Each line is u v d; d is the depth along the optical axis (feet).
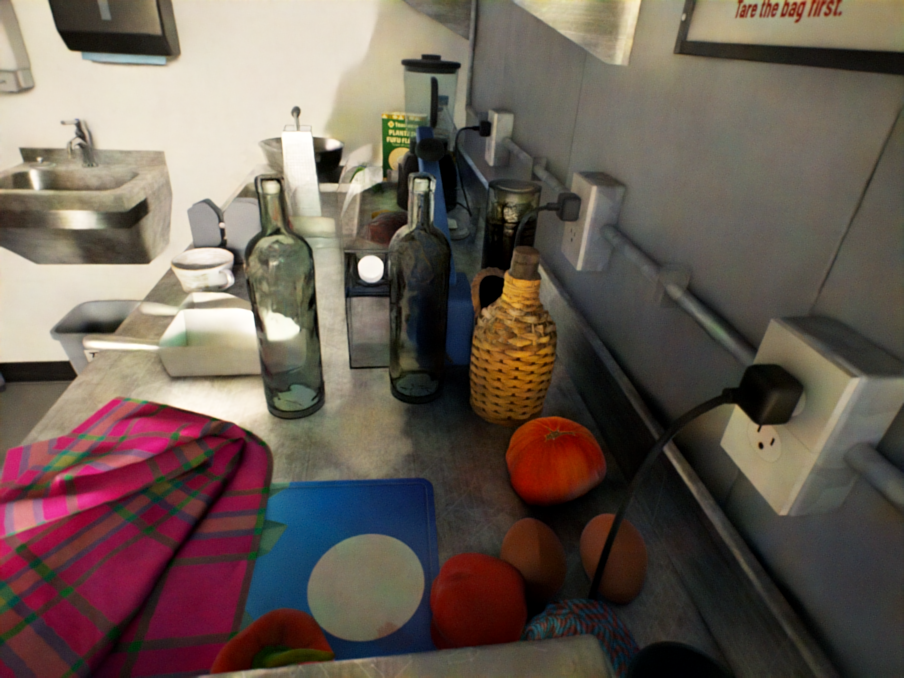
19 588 1.450
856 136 1.115
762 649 1.257
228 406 2.191
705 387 1.650
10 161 5.593
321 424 2.126
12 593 1.437
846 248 1.144
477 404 2.218
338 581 1.526
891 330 1.046
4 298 6.323
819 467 1.080
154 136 5.657
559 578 1.429
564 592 1.542
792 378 1.080
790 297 1.302
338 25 5.370
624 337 2.191
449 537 1.687
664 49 1.848
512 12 3.868
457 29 5.296
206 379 2.345
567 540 1.702
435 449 2.036
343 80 5.629
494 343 2.015
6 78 4.948
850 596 1.149
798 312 1.278
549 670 0.861
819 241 1.214
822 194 1.203
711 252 1.608
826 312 1.198
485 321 2.049
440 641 1.275
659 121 1.890
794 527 1.303
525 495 1.733
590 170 2.508
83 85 5.336
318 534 1.662
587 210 2.176
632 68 2.080
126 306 6.437
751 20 1.398
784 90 1.309
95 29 4.770
